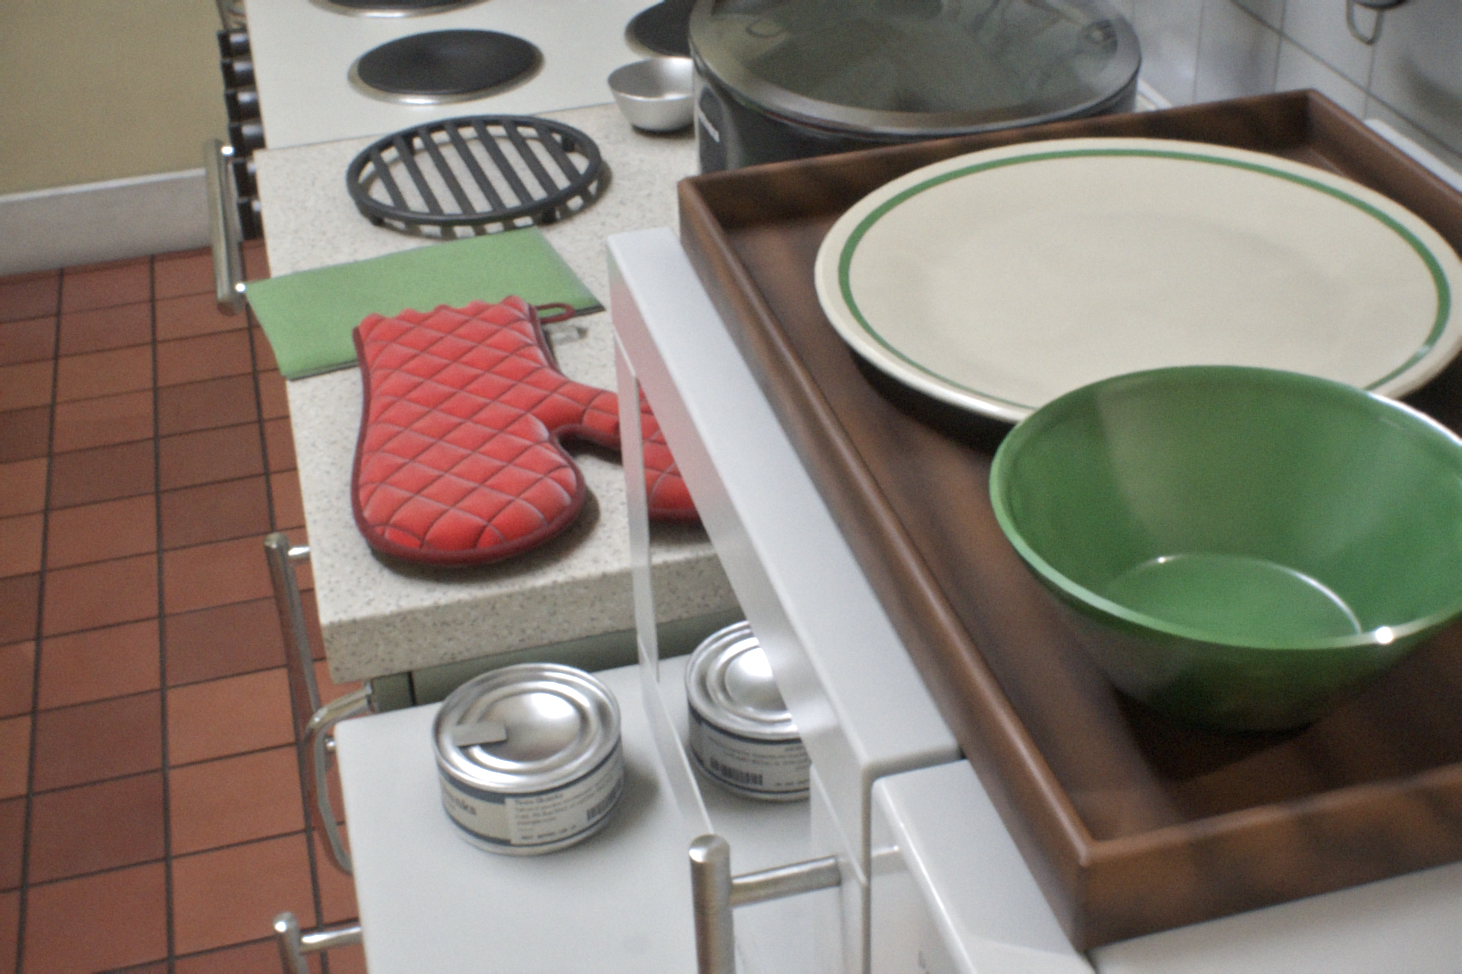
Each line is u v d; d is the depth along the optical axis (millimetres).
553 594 972
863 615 574
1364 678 471
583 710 901
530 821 865
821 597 582
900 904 504
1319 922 463
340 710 1031
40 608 2498
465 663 984
